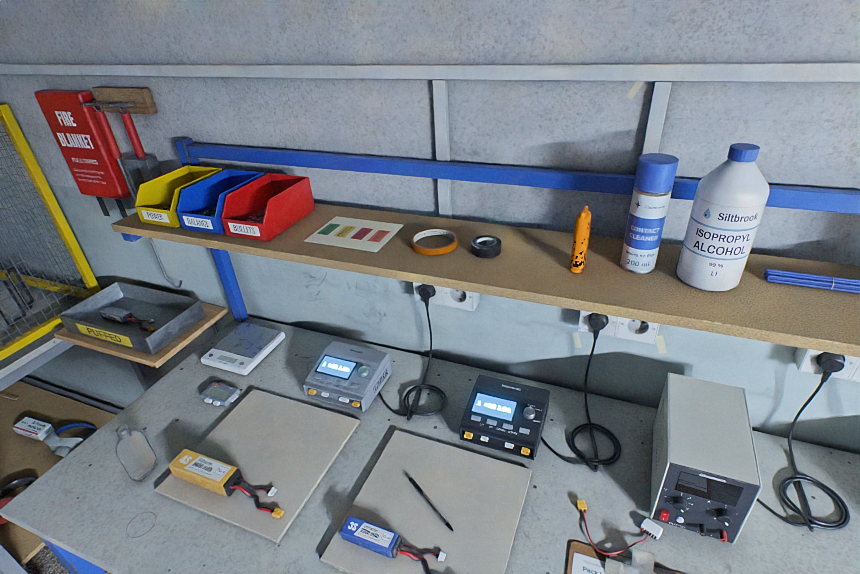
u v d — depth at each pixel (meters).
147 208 1.039
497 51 0.849
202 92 1.139
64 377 2.328
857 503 0.875
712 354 0.991
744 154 0.636
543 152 0.909
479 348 1.224
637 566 0.789
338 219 1.022
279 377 1.244
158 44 1.116
